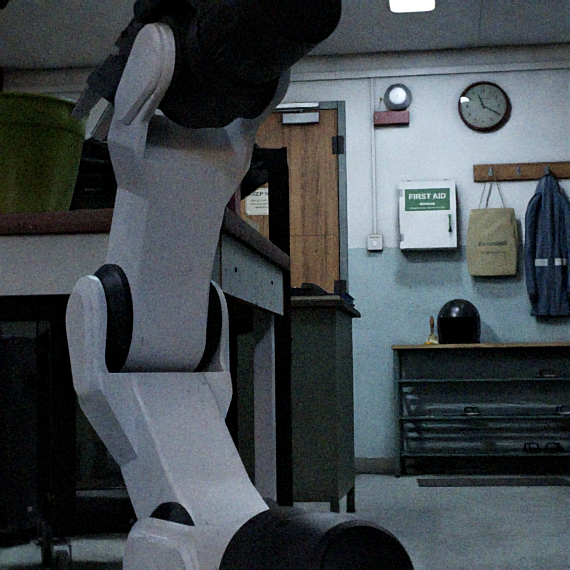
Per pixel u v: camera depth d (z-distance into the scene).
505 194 6.512
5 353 3.710
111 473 6.692
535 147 6.508
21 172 2.304
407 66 6.637
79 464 4.368
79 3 5.744
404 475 6.311
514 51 6.562
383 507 4.700
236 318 2.873
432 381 6.185
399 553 1.137
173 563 1.248
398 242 6.572
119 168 1.512
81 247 1.892
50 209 2.351
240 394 3.981
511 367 6.439
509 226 6.424
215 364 1.585
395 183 6.598
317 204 6.649
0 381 3.693
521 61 6.553
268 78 1.337
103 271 1.536
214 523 1.334
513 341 6.448
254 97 1.381
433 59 6.620
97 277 1.534
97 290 1.501
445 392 6.477
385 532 1.140
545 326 6.431
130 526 2.774
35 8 5.811
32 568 3.233
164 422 1.451
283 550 1.136
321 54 6.688
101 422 1.508
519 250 6.479
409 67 6.635
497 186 6.464
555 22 6.148
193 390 1.513
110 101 1.960
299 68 6.720
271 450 2.498
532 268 6.360
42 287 1.896
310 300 3.942
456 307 6.218
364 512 4.527
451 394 6.472
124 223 1.527
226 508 1.362
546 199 6.391
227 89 1.355
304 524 1.153
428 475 6.289
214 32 1.302
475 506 4.693
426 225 6.426
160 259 1.494
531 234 6.377
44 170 2.326
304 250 6.640
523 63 6.535
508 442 6.412
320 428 3.936
